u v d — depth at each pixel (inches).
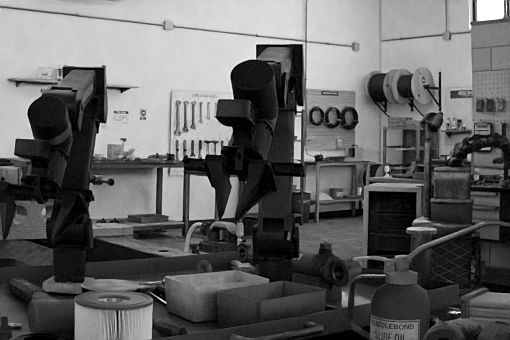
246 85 43.58
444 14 462.34
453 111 448.65
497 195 215.04
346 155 467.98
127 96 391.54
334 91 472.71
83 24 381.62
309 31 466.75
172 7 412.44
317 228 409.58
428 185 213.20
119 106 388.35
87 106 62.37
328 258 55.29
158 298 54.35
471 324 28.93
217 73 424.78
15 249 99.06
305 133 454.00
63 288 55.28
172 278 52.00
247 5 441.48
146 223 359.14
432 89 455.50
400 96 464.15
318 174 441.14
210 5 426.71
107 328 39.34
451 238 39.30
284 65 49.34
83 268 56.57
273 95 44.40
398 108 483.61
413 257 40.30
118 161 358.46
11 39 359.37
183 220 369.20
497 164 243.02
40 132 48.99
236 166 42.92
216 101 420.83
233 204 422.06
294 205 433.35
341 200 449.93
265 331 43.17
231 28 433.34
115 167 348.40
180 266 66.20
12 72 357.97
